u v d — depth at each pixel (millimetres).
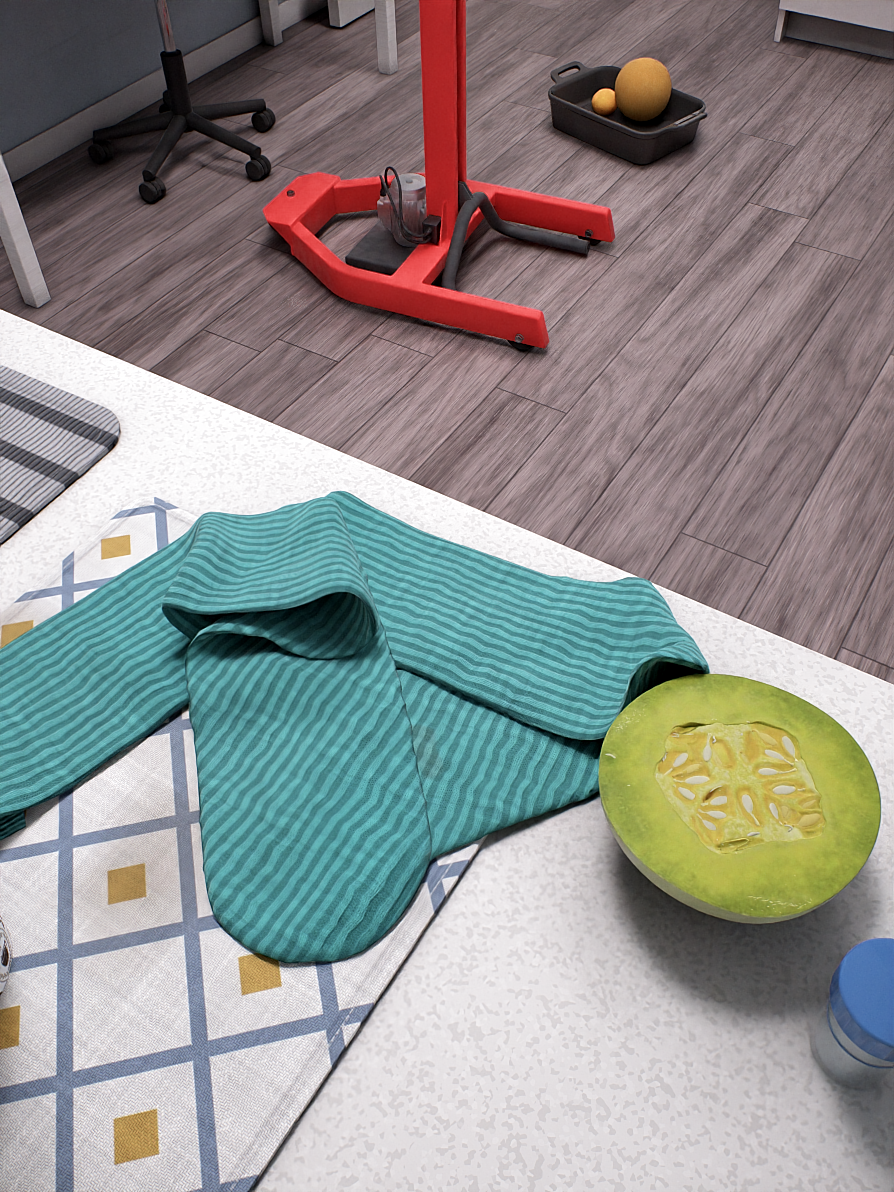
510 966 376
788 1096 346
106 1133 338
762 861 355
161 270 2295
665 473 1839
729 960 376
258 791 414
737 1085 348
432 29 1894
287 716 436
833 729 392
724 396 1976
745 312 2154
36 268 2162
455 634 462
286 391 2008
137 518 525
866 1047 315
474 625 467
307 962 375
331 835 400
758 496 1798
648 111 2607
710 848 359
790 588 1660
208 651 451
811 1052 355
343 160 2611
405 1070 353
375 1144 338
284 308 2190
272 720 436
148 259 2326
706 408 1954
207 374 2047
